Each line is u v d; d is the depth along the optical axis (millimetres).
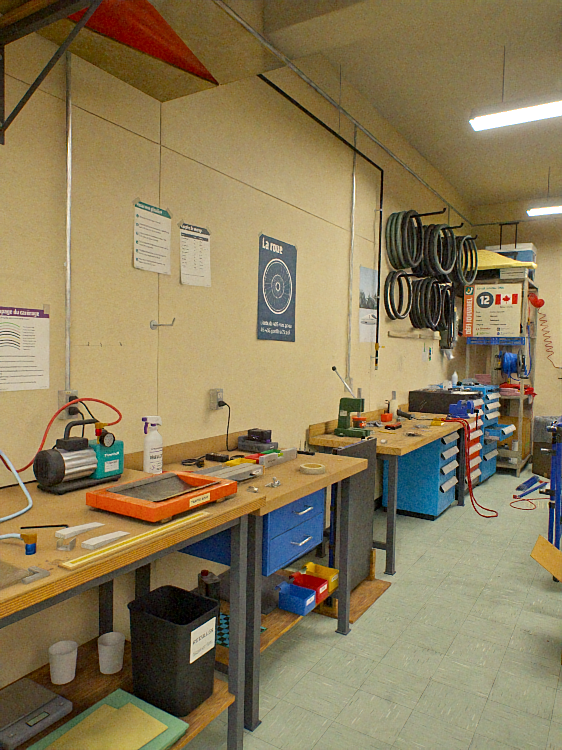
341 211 3908
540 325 6812
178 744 1570
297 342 3455
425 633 2682
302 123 3390
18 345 1848
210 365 2728
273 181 3141
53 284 1955
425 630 2711
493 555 3732
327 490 3911
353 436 3635
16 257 1832
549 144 5018
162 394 2448
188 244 2550
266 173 3076
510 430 5732
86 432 2105
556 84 3897
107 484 1885
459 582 3283
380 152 4474
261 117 3011
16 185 1821
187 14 1647
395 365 4993
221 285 2775
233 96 2791
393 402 4668
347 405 3687
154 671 1719
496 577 3368
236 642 1789
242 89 2853
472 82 3895
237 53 1860
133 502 1487
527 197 6742
